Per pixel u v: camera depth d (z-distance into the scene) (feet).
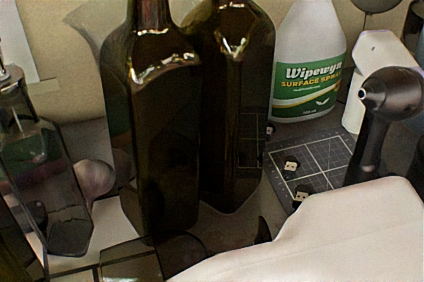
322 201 0.927
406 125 1.930
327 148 1.829
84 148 1.849
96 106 1.970
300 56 1.704
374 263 0.814
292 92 1.819
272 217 1.594
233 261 0.834
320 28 1.663
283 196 1.651
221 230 1.556
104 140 1.883
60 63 1.765
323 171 1.738
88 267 1.436
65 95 1.877
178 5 1.759
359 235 0.860
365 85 1.157
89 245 1.498
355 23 2.106
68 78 1.825
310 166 1.758
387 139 1.879
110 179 1.592
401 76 1.147
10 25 1.570
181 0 1.747
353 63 2.289
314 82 1.809
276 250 0.847
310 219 0.898
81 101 1.925
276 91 1.827
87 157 1.811
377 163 1.362
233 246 1.508
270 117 1.942
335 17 1.672
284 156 1.798
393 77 1.143
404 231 0.860
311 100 1.876
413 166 1.330
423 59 1.716
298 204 1.577
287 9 1.933
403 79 1.143
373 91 1.137
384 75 1.150
